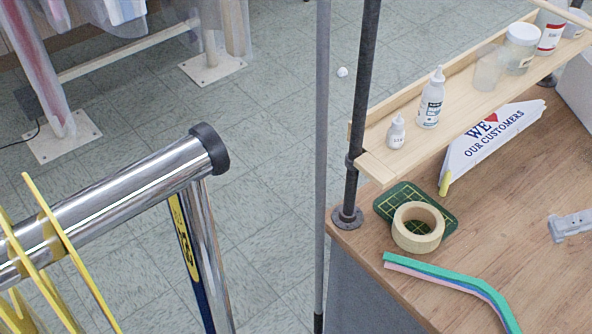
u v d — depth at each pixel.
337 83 2.978
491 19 3.409
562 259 1.175
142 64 3.090
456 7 3.503
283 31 3.315
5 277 0.300
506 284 1.133
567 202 1.282
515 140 1.421
